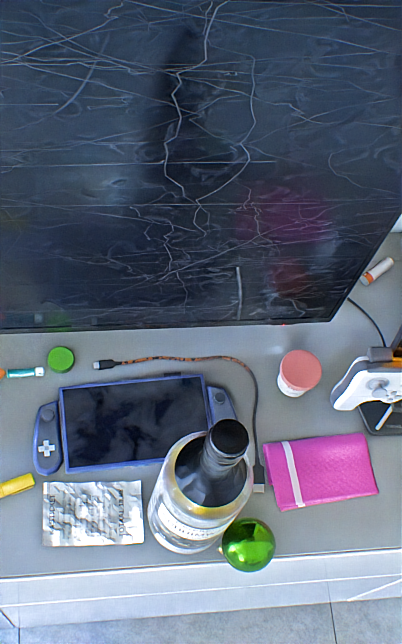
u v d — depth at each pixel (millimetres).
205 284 933
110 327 1014
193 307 986
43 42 571
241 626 1675
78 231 804
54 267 865
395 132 702
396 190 786
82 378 1041
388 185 777
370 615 1712
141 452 992
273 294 972
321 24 578
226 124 671
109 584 1055
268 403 1055
